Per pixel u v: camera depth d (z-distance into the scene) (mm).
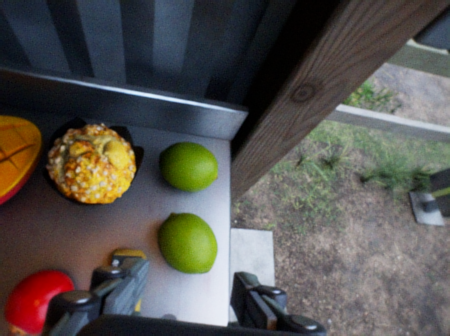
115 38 317
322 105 288
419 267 1468
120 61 352
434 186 1425
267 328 93
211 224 335
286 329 87
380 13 192
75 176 232
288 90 269
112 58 342
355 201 1531
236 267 1212
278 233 1333
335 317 1244
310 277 1288
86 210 305
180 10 281
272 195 1407
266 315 95
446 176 1374
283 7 274
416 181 1714
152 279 295
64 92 300
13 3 275
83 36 302
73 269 279
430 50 911
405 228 1548
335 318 1243
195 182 301
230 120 342
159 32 297
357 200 1537
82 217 301
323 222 1424
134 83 384
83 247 289
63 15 288
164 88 388
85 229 297
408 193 1650
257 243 1280
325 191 1498
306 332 83
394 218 1556
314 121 316
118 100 311
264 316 96
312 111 299
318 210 1445
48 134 327
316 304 1245
